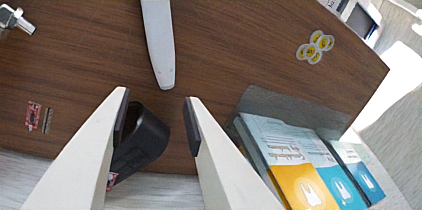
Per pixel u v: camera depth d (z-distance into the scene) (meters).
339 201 0.306
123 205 0.351
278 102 0.393
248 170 0.060
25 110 0.260
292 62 0.346
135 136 0.263
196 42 0.283
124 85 0.290
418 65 0.894
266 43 0.311
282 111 0.411
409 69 0.949
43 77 0.244
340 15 0.956
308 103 0.420
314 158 0.378
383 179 0.890
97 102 0.292
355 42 0.359
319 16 0.305
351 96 0.456
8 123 0.260
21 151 0.297
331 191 0.319
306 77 0.375
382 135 1.064
